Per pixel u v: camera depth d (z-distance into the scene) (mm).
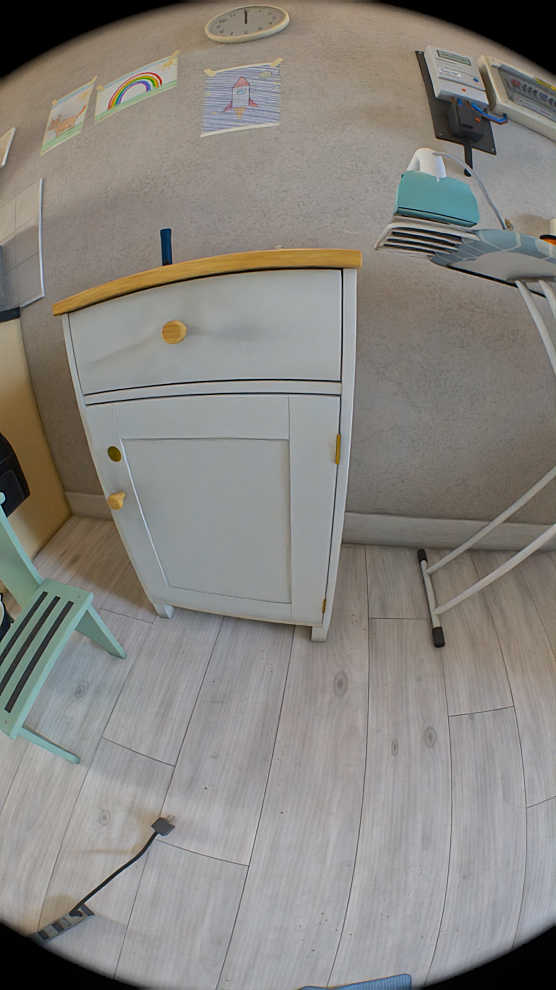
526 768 350
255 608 675
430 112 256
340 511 498
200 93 282
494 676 575
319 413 412
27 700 336
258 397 412
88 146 362
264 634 756
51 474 1052
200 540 586
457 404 725
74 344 396
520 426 710
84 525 1140
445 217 250
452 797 358
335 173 443
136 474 523
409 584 865
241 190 497
